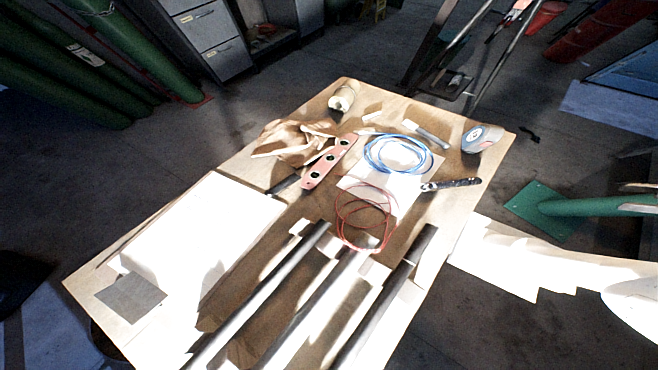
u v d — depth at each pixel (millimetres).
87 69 1108
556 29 2022
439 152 357
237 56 1459
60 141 1396
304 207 310
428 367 777
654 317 152
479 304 875
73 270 976
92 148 1359
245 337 231
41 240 1052
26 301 914
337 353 223
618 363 772
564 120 1405
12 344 837
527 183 1165
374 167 337
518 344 806
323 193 321
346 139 357
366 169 341
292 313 242
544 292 893
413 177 331
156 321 238
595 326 830
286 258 239
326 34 2059
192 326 238
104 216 1112
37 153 1346
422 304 879
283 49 1932
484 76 1667
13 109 1572
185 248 279
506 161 1243
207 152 1323
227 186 327
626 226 1031
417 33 2034
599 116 1417
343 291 253
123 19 950
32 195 1187
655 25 2024
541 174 1193
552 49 1718
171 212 306
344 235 287
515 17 1949
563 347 799
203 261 270
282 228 294
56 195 1184
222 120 1468
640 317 159
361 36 2026
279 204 309
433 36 1171
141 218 1103
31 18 892
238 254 274
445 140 371
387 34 2036
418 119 399
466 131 381
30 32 905
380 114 408
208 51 1279
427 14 2236
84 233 1067
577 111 1446
